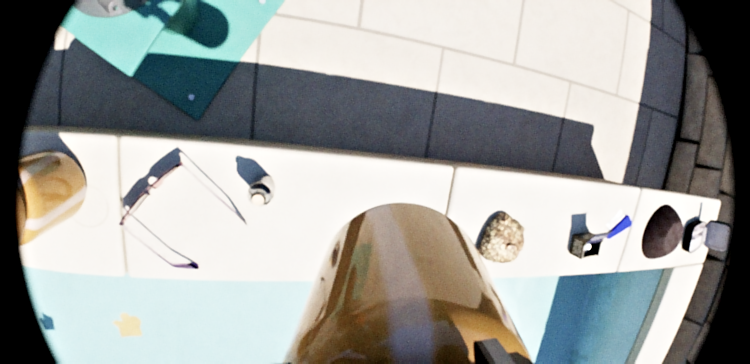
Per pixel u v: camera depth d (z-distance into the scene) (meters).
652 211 0.810
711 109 1.278
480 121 1.173
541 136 1.262
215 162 0.497
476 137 1.185
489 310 0.124
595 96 1.288
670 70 1.385
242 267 0.551
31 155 0.348
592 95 1.282
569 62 1.212
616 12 1.217
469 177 0.624
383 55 1.023
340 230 0.217
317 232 0.571
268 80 0.953
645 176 1.499
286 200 0.542
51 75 0.770
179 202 0.497
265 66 0.940
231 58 0.899
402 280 0.129
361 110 1.049
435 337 0.106
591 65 1.244
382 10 0.985
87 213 0.461
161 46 0.839
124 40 0.501
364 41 0.996
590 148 1.347
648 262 0.864
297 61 0.960
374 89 1.043
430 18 1.030
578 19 1.175
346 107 1.034
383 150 1.103
